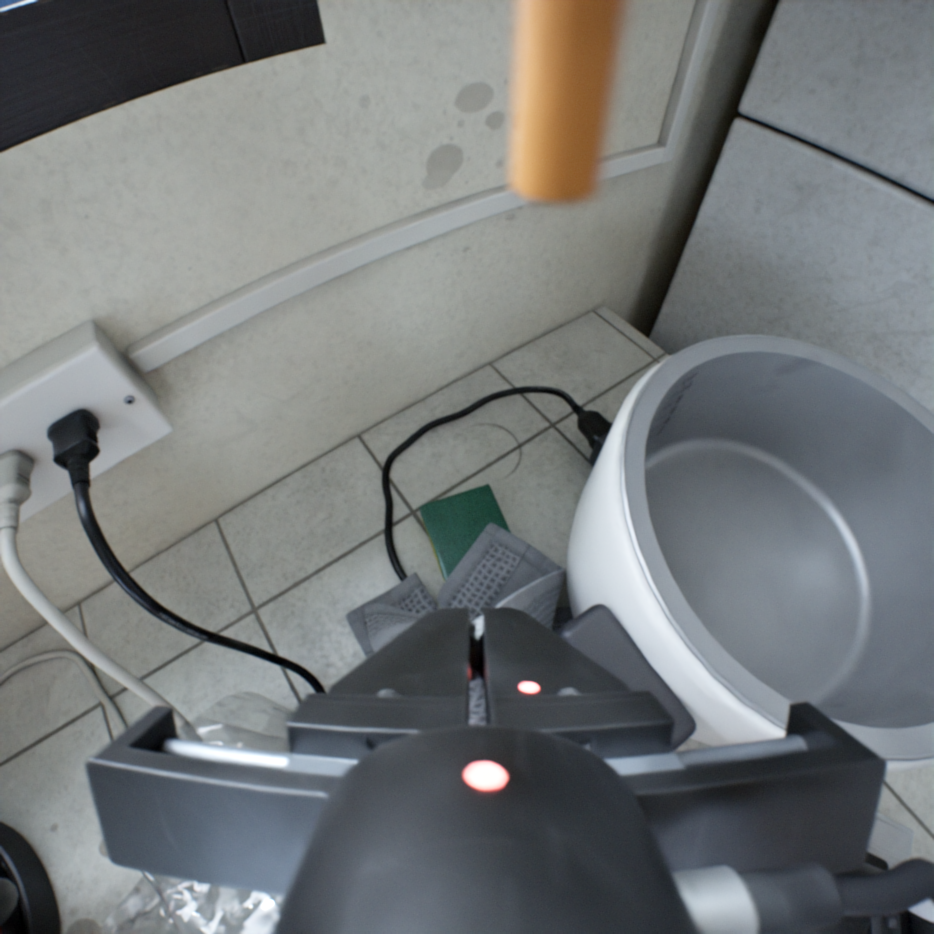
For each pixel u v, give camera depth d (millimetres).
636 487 193
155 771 63
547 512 354
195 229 194
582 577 244
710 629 251
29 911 190
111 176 155
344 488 371
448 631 135
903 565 228
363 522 355
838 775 59
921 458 214
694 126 342
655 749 71
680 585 267
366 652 298
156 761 66
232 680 290
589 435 348
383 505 362
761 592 260
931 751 125
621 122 296
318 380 327
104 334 199
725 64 301
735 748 75
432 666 111
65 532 270
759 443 307
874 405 228
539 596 246
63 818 235
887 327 282
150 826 64
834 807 60
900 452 225
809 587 259
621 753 71
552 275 397
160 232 185
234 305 228
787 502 293
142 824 64
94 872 219
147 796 64
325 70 173
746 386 267
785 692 226
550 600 269
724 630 250
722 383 264
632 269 470
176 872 64
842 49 212
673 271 531
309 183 212
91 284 180
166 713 81
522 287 386
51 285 169
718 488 302
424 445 391
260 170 192
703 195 437
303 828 63
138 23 123
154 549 342
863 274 279
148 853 64
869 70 207
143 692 185
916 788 226
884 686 192
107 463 219
